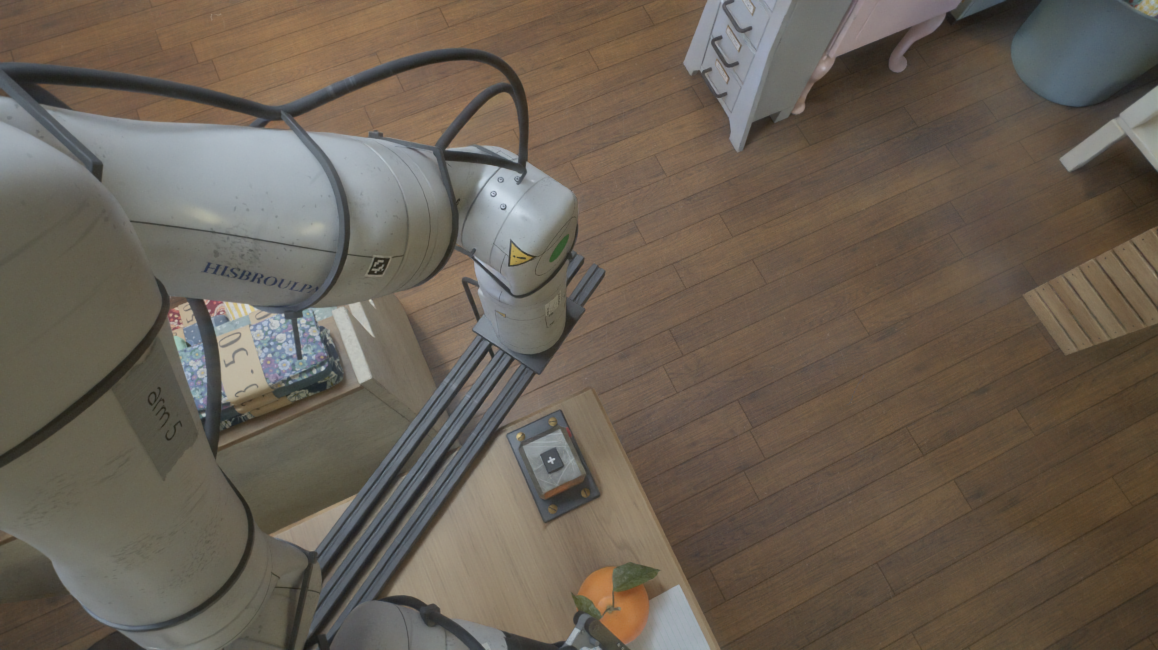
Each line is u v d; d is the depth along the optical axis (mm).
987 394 1782
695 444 1710
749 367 1779
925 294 1863
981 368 1804
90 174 183
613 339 1788
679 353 1783
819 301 1844
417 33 2063
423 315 1787
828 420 1743
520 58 2050
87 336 184
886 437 1736
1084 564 1660
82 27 2019
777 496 1679
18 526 199
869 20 1662
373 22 2069
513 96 505
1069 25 1880
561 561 785
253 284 309
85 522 216
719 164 1964
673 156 1967
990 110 2058
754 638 1577
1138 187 1994
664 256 1868
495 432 829
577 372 1756
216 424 342
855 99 2052
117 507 224
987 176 1987
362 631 434
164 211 269
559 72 2040
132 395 207
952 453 1730
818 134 2009
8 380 168
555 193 540
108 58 1990
